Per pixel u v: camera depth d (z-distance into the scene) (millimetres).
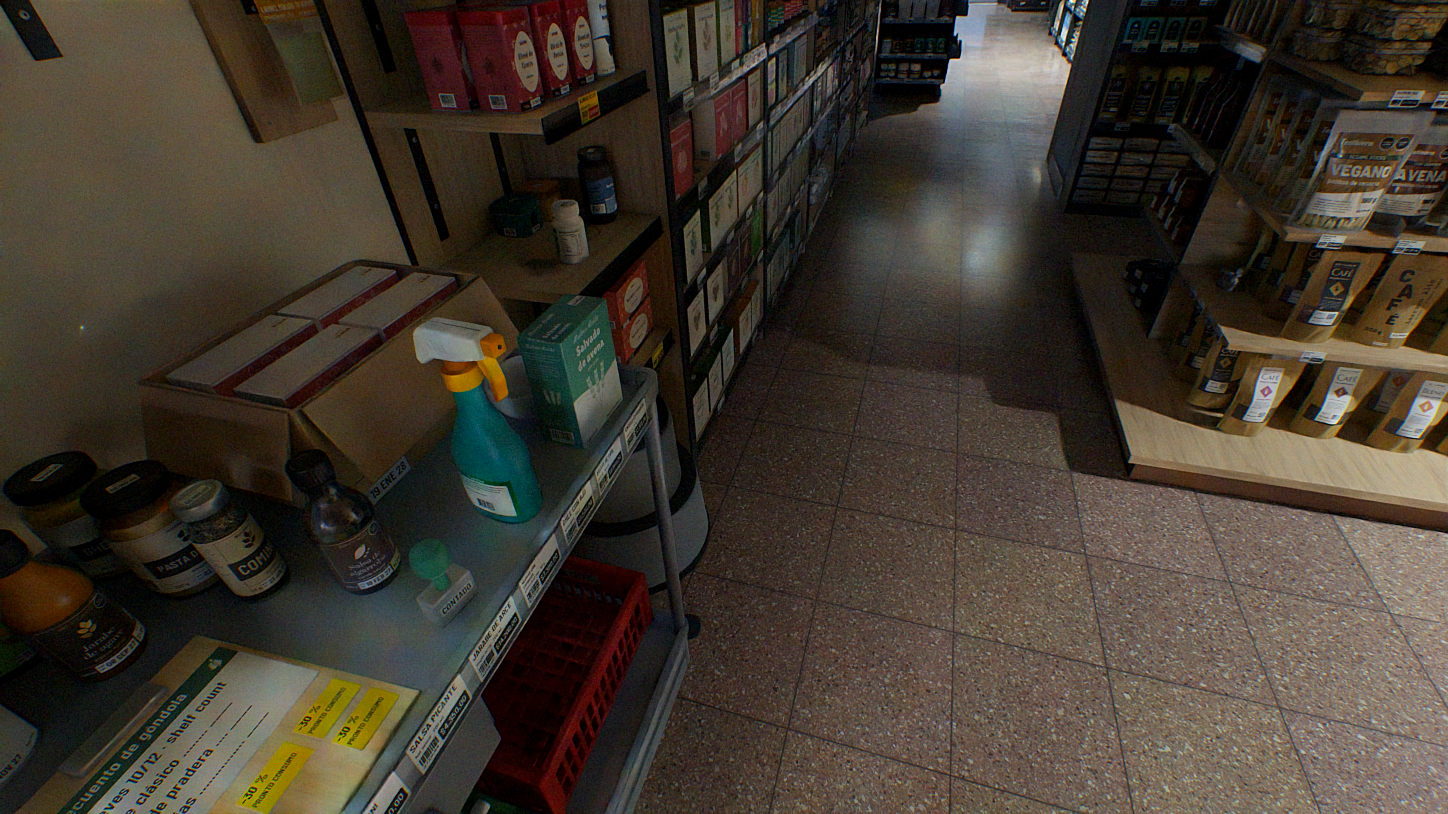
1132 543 1592
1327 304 1525
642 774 1049
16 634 475
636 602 1079
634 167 1294
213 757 467
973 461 1852
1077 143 3293
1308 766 1167
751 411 2080
